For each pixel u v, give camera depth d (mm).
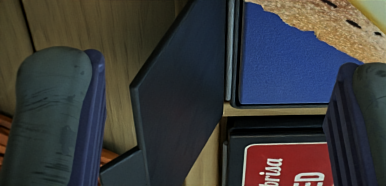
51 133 105
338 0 160
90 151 107
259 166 405
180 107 299
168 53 263
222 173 418
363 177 108
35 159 102
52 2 321
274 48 332
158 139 289
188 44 279
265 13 313
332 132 125
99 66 116
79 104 109
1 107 382
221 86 345
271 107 370
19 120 107
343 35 170
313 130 383
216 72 329
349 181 114
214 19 297
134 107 256
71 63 113
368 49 174
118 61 356
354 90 117
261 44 329
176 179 334
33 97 109
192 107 315
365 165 108
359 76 118
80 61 114
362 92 116
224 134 412
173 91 284
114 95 378
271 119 387
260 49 332
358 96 116
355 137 112
